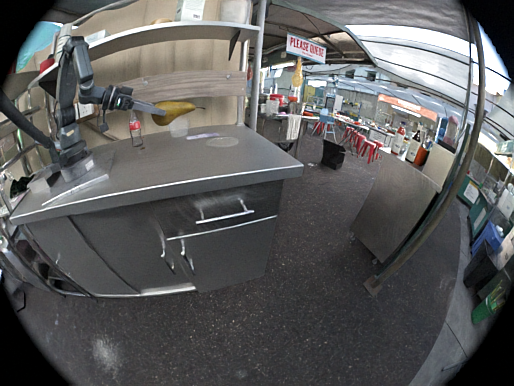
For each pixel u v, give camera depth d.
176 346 0.478
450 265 0.710
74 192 0.240
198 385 0.296
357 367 0.346
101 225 0.346
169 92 0.599
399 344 0.362
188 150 0.497
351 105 7.780
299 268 1.020
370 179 2.327
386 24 0.768
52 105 0.252
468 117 1.161
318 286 0.891
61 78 0.108
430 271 0.772
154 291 0.644
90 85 0.164
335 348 0.502
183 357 0.430
